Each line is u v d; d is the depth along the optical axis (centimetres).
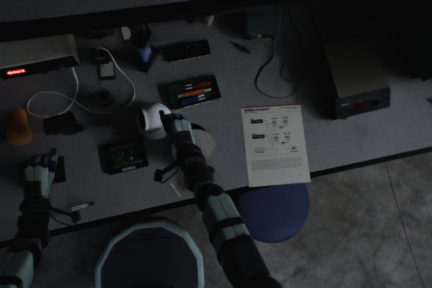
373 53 103.5
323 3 112.1
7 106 94.0
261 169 100.4
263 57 106.3
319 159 103.3
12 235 89.0
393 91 110.2
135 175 95.4
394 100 109.8
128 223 167.3
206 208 59.8
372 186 187.0
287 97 105.2
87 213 92.2
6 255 58.0
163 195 95.5
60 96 96.3
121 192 94.2
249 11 99.9
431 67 102.2
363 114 107.6
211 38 105.0
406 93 110.7
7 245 88.7
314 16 110.9
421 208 188.6
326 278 175.7
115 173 94.0
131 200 94.2
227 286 168.7
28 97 95.1
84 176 93.6
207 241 170.8
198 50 103.4
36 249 61.8
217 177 98.4
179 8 51.3
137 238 143.5
